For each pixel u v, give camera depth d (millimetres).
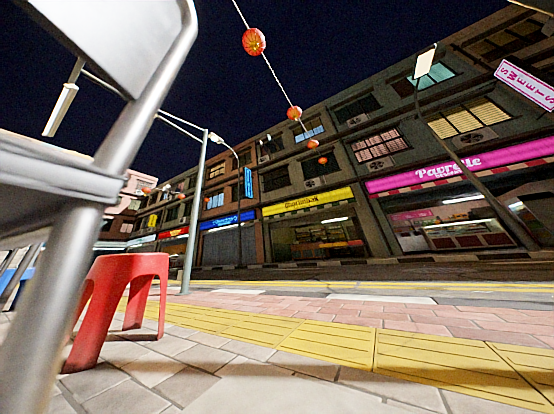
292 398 355
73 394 414
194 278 3294
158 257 788
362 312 831
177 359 536
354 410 318
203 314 982
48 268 93
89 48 122
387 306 896
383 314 785
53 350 82
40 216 139
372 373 412
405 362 446
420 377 390
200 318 907
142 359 547
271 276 2688
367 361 459
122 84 145
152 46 173
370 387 371
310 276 2342
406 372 406
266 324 764
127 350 613
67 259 98
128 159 143
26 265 697
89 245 110
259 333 681
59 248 99
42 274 91
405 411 309
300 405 337
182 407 355
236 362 496
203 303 1241
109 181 126
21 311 82
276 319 818
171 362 518
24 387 72
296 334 643
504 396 328
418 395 341
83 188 112
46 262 94
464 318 685
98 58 127
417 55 3503
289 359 491
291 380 407
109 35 135
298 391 372
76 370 500
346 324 708
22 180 92
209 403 357
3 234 189
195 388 404
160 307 726
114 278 650
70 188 104
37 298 86
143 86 164
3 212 124
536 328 567
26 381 73
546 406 303
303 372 435
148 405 364
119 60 142
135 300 858
